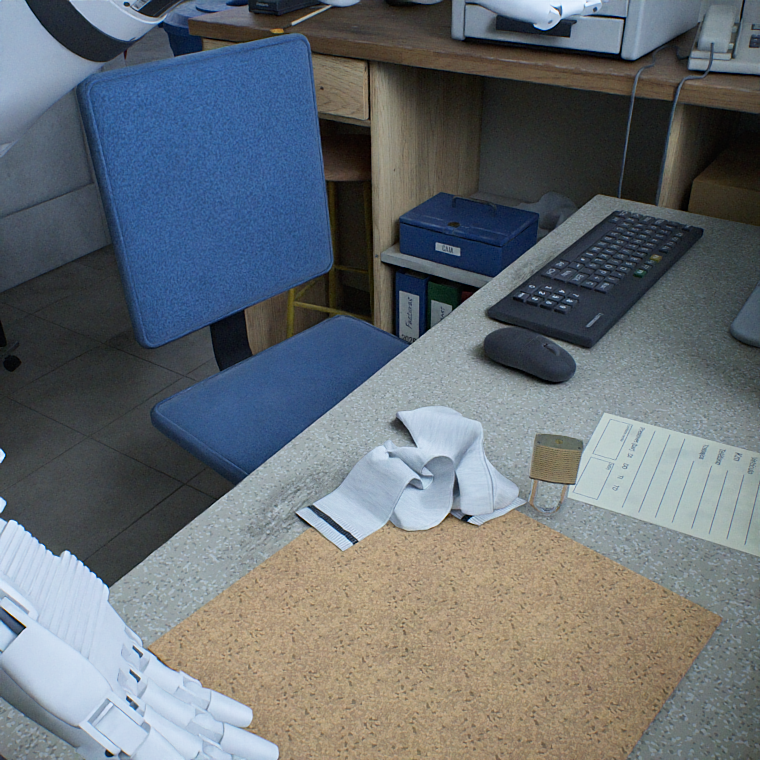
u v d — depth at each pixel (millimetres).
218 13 1898
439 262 1832
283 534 747
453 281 1907
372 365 1491
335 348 1548
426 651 633
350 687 607
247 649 637
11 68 515
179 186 1323
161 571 711
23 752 573
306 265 1569
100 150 1223
